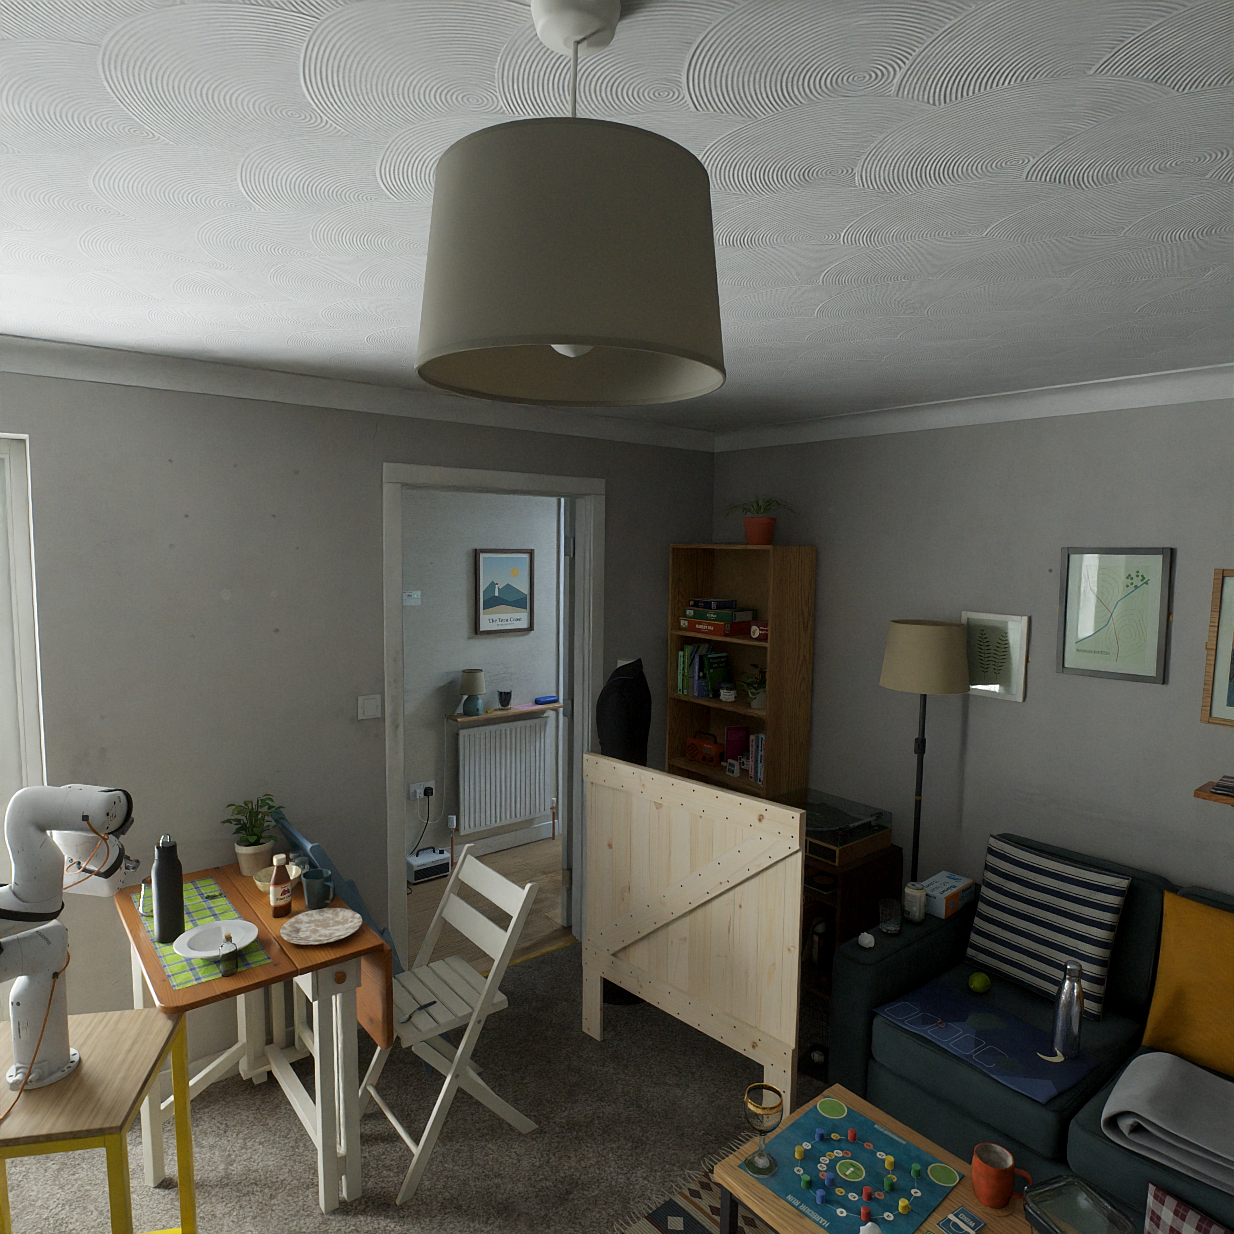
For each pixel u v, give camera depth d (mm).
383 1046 2170
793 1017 2315
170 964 1987
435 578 4323
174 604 2471
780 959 2337
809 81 910
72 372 2250
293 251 1476
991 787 2903
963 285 1616
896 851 3140
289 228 1366
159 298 1772
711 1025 2516
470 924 2481
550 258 666
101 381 2298
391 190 1214
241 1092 2596
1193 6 764
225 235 1399
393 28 824
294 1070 2712
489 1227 2096
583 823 3593
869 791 3305
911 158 1088
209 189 1213
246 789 2648
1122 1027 2259
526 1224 2108
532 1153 2359
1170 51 836
